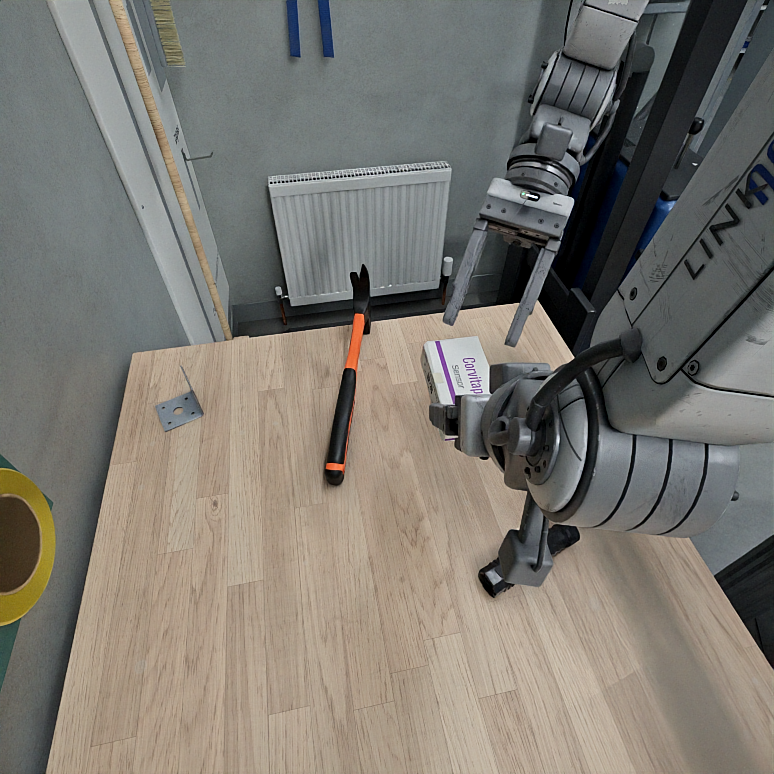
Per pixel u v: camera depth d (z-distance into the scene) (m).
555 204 0.456
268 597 0.592
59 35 0.809
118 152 0.972
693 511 0.174
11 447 0.534
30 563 0.401
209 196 1.786
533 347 0.880
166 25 1.243
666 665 0.544
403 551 0.630
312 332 0.906
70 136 0.794
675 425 0.145
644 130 1.176
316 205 1.788
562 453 0.179
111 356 0.827
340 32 1.490
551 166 0.451
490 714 0.514
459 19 1.525
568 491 0.177
